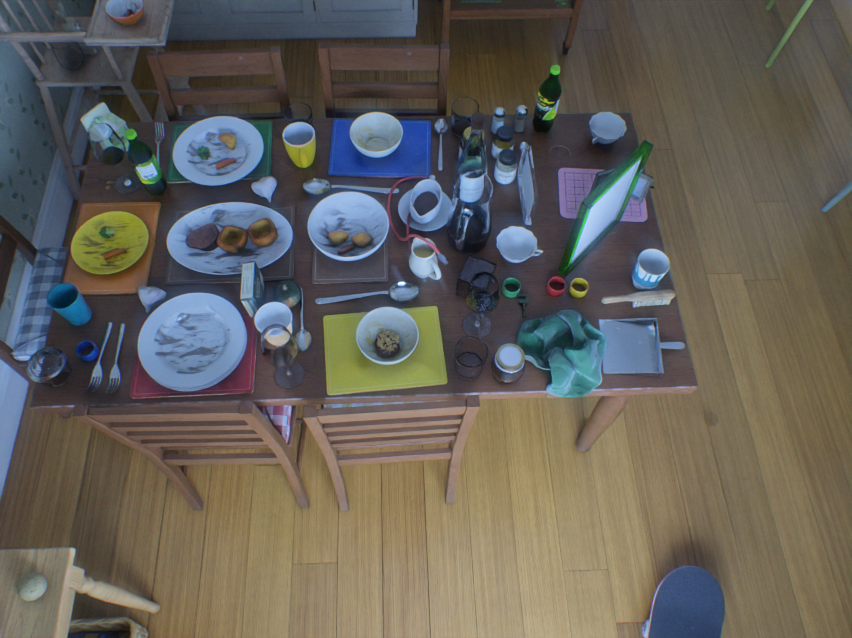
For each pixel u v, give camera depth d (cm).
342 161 200.4
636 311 178.9
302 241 187.9
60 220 275.3
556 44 333.3
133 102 248.8
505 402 246.9
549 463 236.6
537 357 169.1
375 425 158.7
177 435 166.8
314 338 174.2
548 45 332.9
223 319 171.4
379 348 169.7
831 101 317.7
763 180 295.6
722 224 284.5
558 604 215.6
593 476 234.7
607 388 168.8
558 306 179.3
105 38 221.1
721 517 228.7
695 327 261.9
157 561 220.2
